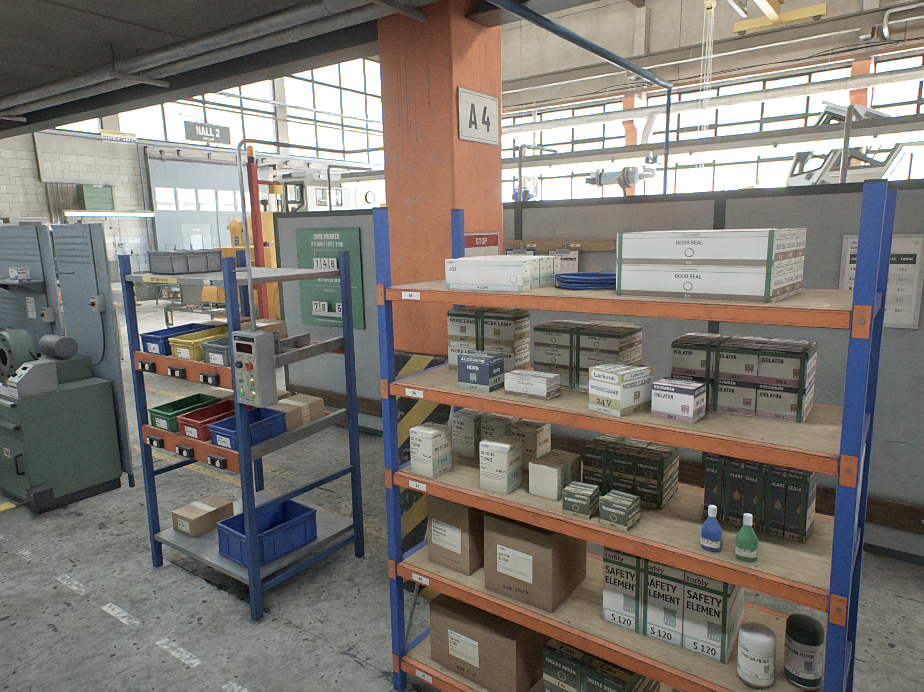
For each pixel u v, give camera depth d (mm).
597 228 4039
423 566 2421
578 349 2113
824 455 1518
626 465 2069
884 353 3254
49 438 4256
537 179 22206
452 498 2221
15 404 4115
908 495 3294
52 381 4248
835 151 12146
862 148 16640
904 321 3176
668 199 3751
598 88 21211
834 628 1558
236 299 2773
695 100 18235
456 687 2353
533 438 2330
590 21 21035
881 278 1776
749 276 1605
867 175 11946
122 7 2891
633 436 1785
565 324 2235
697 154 4064
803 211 3362
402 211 2859
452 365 2489
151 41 3391
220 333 3340
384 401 2339
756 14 18252
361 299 5353
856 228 3240
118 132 16887
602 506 1927
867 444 1858
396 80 2764
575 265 4117
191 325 3495
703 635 1890
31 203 15441
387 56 2772
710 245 1654
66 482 4366
